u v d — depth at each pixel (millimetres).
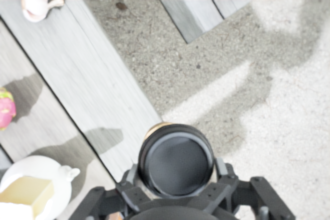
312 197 1427
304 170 1408
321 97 1358
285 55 1333
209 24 892
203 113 1375
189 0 882
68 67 607
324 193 1423
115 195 230
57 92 615
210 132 1388
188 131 253
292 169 1408
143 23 1321
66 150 632
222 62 1341
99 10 1315
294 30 1317
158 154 251
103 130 625
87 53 602
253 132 1385
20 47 609
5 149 636
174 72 1350
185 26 893
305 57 1333
